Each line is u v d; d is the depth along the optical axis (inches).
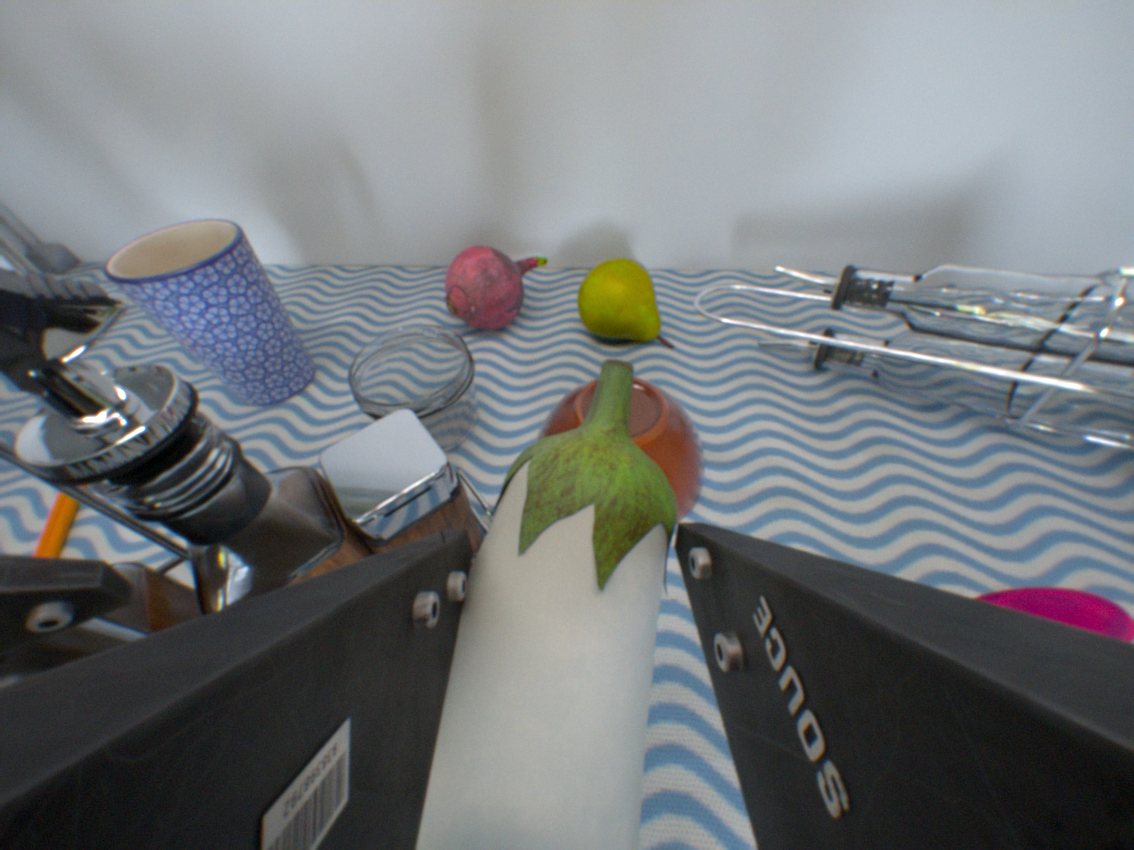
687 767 7.49
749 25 12.14
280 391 13.77
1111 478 10.64
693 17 12.16
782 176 14.92
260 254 20.07
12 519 11.73
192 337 11.51
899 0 11.42
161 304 10.62
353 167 16.51
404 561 2.95
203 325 11.30
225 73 14.65
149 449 4.22
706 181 15.34
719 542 3.25
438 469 6.90
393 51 13.61
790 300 16.22
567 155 15.26
